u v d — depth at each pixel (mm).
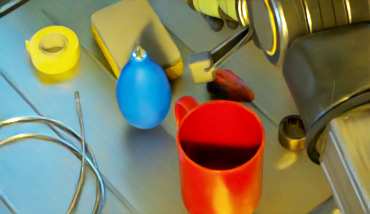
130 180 928
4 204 916
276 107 976
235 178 824
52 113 983
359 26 611
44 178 933
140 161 941
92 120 975
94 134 964
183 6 1070
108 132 965
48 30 1030
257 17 646
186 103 876
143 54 881
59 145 957
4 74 1016
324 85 583
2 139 965
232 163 929
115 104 987
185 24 1053
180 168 856
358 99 562
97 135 963
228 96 961
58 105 989
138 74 892
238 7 714
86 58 1028
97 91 999
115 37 1002
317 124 575
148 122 930
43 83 1008
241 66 1012
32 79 1012
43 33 1027
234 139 903
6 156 951
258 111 974
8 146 959
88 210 908
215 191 839
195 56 681
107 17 1020
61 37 1024
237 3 717
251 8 670
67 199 917
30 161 946
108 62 1023
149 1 1077
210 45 1032
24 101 994
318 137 591
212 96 988
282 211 899
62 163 943
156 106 914
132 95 903
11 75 1017
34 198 919
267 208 902
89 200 915
